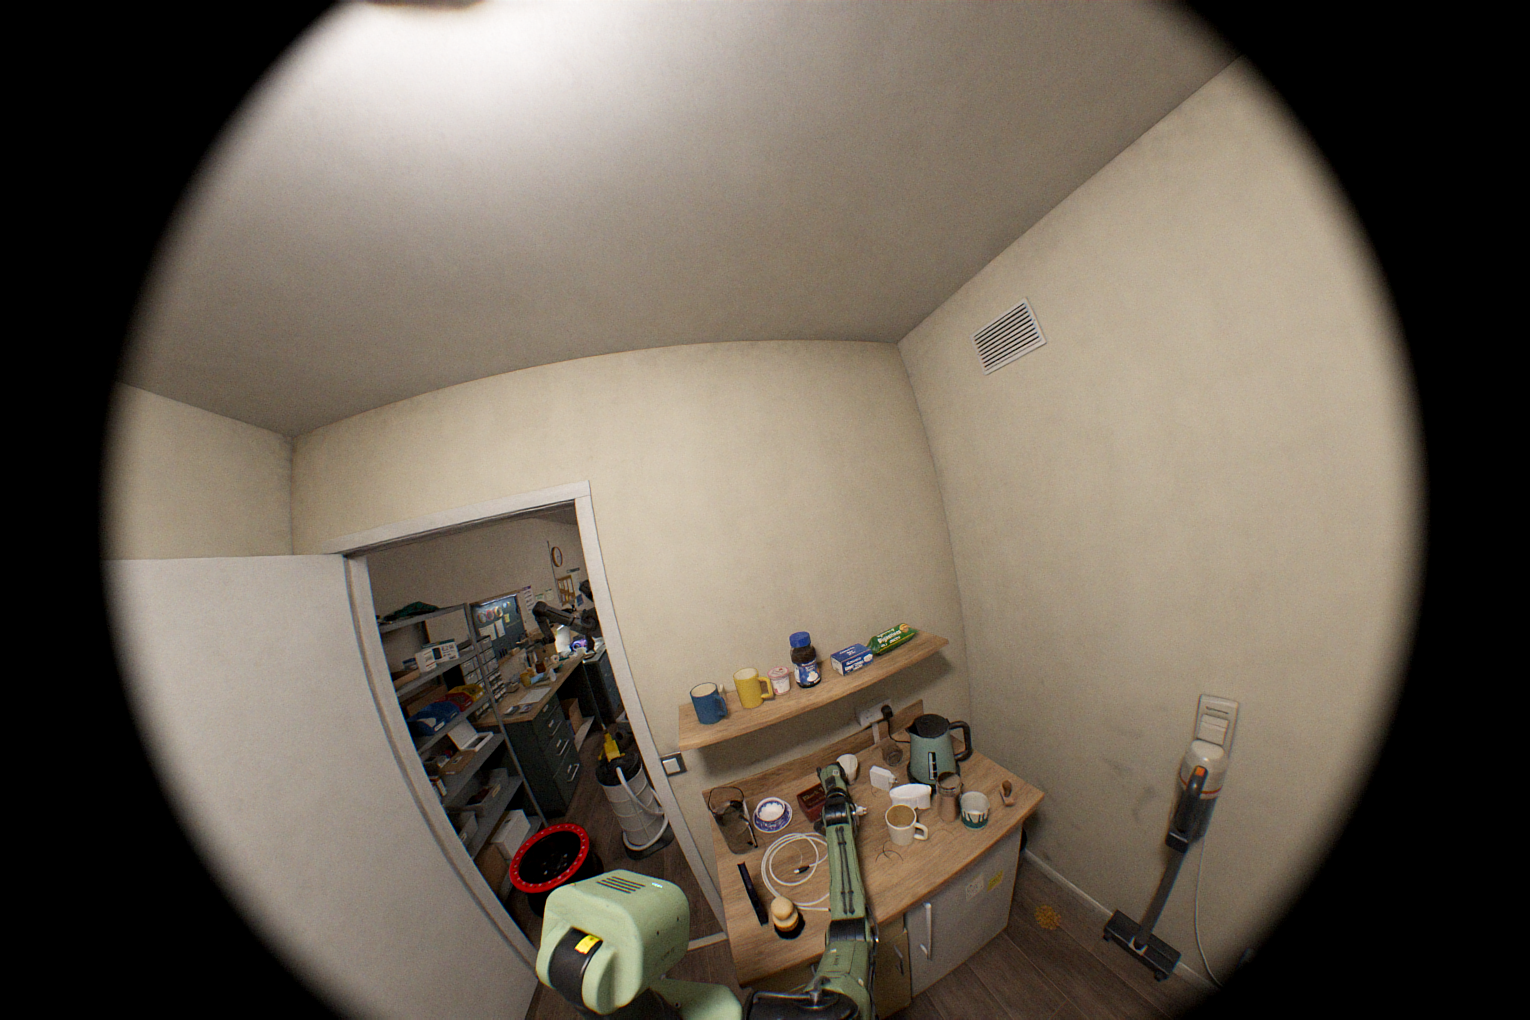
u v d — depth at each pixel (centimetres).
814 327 106.3
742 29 20.3
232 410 33.4
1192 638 42.0
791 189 49.7
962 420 105.4
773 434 106.3
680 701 89.0
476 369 76.3
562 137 29.4
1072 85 22.0
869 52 23.7
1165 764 43.0
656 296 74.4
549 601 344.2
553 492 84.4
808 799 78.6
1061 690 77.5
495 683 182.7
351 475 65.1
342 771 40.6
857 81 28.4
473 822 96.0
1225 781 28.2
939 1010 38.9
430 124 18.8
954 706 116.8
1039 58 19.6
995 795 63.6
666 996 15.9
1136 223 36.2
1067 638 76.1
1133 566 56.6
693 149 37.9
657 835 134.9
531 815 149.3
